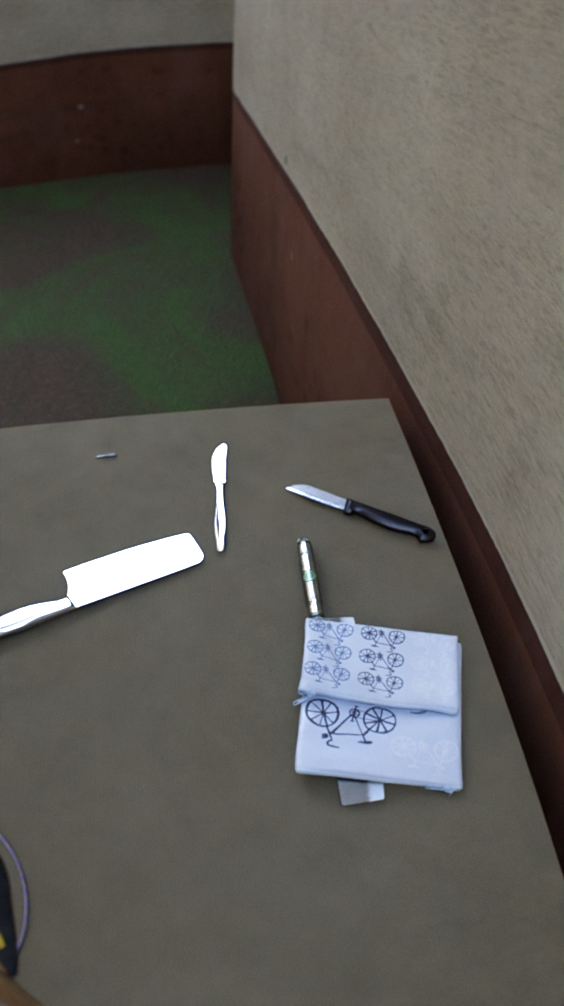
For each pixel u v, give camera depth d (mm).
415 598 916
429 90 907
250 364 2466
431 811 718
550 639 818
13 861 653
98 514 993
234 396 2341
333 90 1328
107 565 928
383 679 813
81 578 909
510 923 627
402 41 955
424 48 889
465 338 952
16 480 1032
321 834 699
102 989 568
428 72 896
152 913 630
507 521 902
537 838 693
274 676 831
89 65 3247
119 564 929
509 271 802
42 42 3084
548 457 782
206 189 3565
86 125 3494
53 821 690
